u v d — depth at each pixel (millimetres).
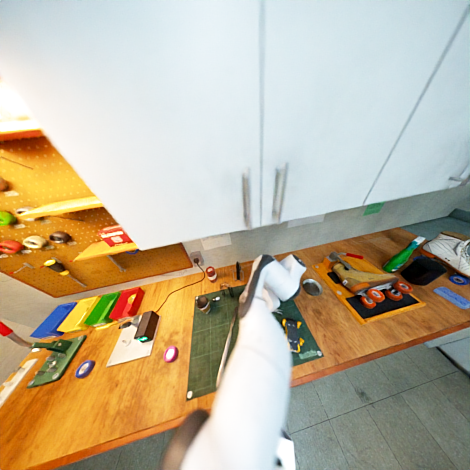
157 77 205
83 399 516
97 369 585
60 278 731
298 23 202
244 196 355
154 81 207
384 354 529
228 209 368
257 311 287
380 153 360
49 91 193
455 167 447
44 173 457
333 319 644
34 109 200
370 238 1068
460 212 1128
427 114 323
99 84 198
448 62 269
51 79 187
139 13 171
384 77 262
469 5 230
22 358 900
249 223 361
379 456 790
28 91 189
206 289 850
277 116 265
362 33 221
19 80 183
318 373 507
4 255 595
